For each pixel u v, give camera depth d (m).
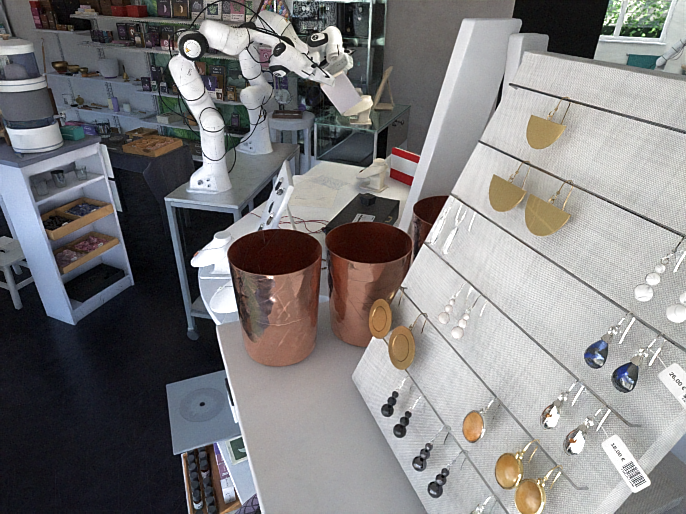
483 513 0.268
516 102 0.312
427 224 0.439
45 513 1.791
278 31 2.386
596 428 0.225
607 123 0.254
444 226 0.346
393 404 0.333
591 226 0.249
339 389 0.406
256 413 0.381
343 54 2.257
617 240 0.236
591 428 0.227
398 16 3.773
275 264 0.455
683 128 0.221
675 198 0.217
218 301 1.335
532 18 3.423
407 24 3.775
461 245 0.327
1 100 2.231
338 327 0.453
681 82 0.226
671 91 0.229
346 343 0.458
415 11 3.707
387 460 0.346
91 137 2.615
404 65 3.932
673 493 0.315
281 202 1.487
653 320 0.214
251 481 1.093
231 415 1.248
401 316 0.365
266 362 0.424
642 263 0.223
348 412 0.384
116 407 2.240
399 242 0.458
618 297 0.230
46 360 2.506
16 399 2.271
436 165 0.485
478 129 0.483
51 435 2.096
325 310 0.503
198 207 2.206
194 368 2.474
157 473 1.945
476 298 0.305
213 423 1.224
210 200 2.198
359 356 0.442
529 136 0.281
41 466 1.963
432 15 3.673
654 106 0.234
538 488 0.229
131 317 2.837
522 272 0.280
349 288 0.416
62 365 2.475
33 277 2.692
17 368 2.451
